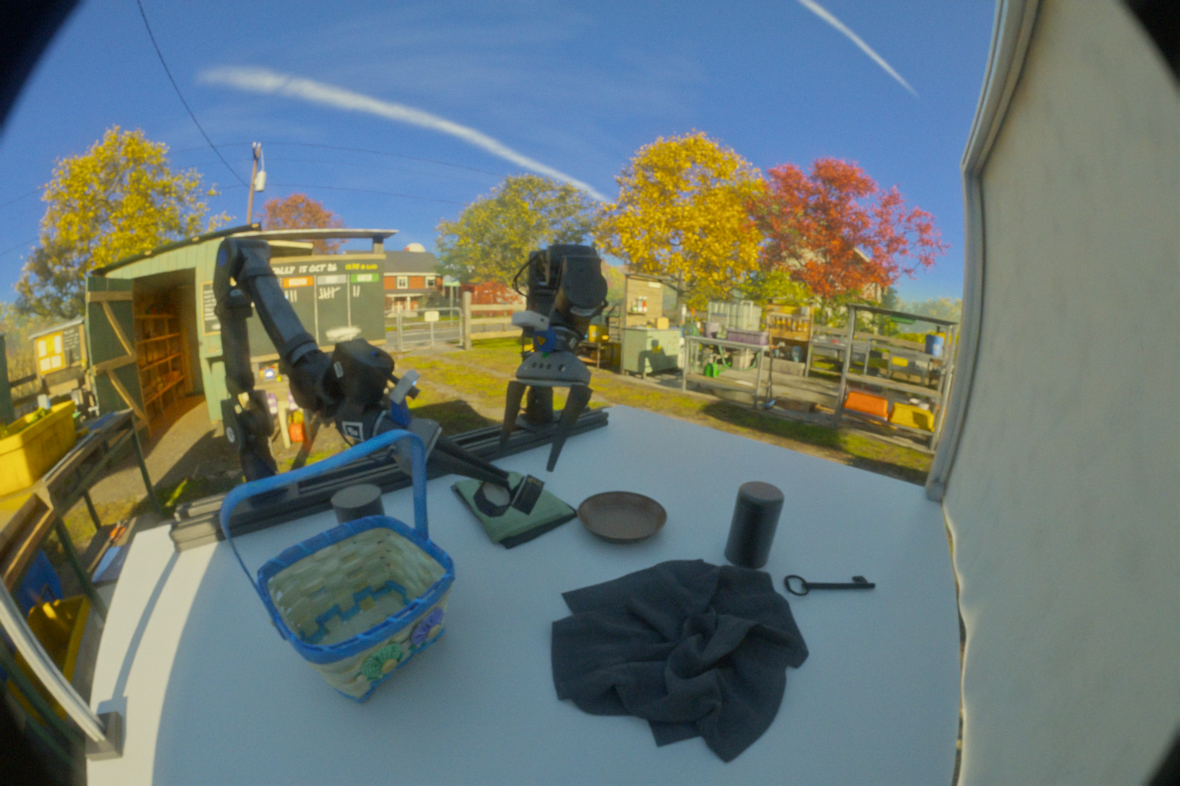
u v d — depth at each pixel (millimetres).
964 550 393
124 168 4811
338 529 329
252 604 304
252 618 284
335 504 385
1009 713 111
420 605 265
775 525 470
